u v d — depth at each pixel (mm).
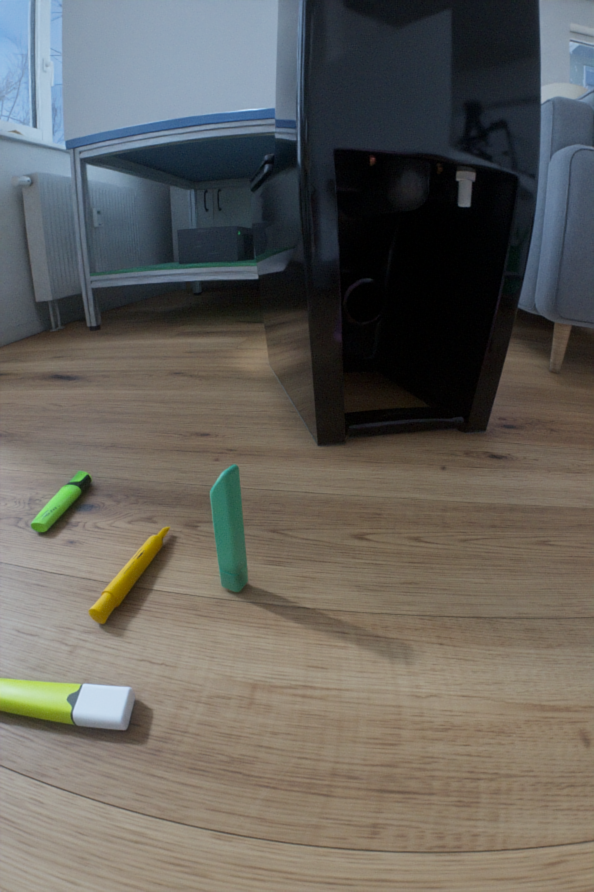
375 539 447
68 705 251
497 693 278
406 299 905
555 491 528
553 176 854
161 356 1178
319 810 212
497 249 581
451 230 702
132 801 211
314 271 525
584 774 213
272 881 175
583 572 387
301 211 491
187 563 412
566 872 163
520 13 391
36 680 281
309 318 556
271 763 240
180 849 188
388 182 554
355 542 443
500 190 554
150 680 292
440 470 581
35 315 1703
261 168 751
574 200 822
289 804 216
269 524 472
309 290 537
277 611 359
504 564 406
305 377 644
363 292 888
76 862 173
